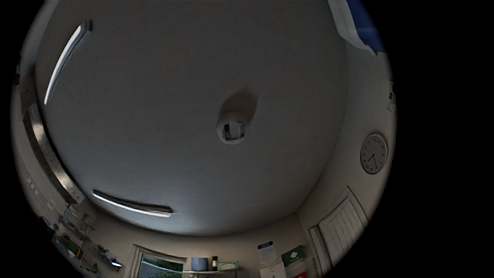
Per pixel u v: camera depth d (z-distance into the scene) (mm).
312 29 220
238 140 366
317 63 273
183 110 366
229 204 593
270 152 428
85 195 1085
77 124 408
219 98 349
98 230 782
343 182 273
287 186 552
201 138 403
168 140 410
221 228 839
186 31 274
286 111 358
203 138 403
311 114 358
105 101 355
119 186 590
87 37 239
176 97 350
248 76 321
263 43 278
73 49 226
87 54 271
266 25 252
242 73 318
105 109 368
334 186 364
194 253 776
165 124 386
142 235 999
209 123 381
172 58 306
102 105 362
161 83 334
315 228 409
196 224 775
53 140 554
